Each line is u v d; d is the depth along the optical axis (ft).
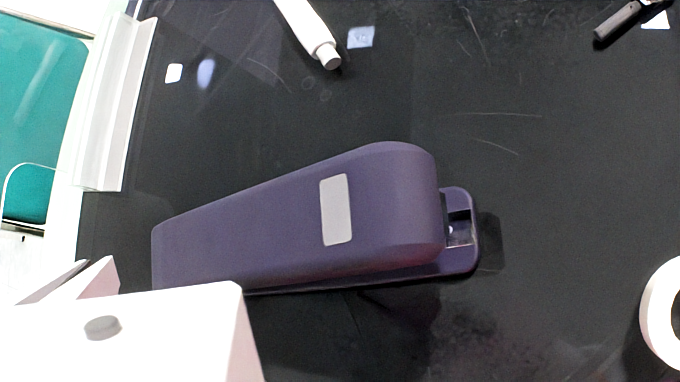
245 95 0.950
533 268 0.644
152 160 1.048
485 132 0.715
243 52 0.980
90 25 6.094
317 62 0.884
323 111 0.856
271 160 0.887
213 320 0.203
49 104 2.426
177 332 0.193
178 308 0.220
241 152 0.925
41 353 0.176
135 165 1.075
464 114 0.736
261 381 0.253
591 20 0.660
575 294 0.608
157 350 0.177
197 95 1.018
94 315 0.218
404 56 0.803
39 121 2.373
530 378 0.612
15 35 2.230
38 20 2.390
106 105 1.192
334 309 0.773
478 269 0.681
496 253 0.673
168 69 1.089
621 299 0.575
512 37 0.720
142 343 0.184
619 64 0.630
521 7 0.720
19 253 5.907
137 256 1.014
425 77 0.778
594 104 0.641
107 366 0.165
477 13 0.755
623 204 0.598
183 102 1.036
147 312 0.218
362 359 0.734
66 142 1.314
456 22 0.770
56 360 0.170
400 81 0.798
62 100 2.499
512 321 0.643
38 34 2.357
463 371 0.659
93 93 1.289
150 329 0.198
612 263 0.591
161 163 1.030
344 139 0.825
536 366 0.612
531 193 0.666
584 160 0.636
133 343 0.185
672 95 0.583
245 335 0.234
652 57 0.605
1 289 6.106
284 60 0.922
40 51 2.366
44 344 0.186
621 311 0.571
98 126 1.191
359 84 0.833
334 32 0.881
